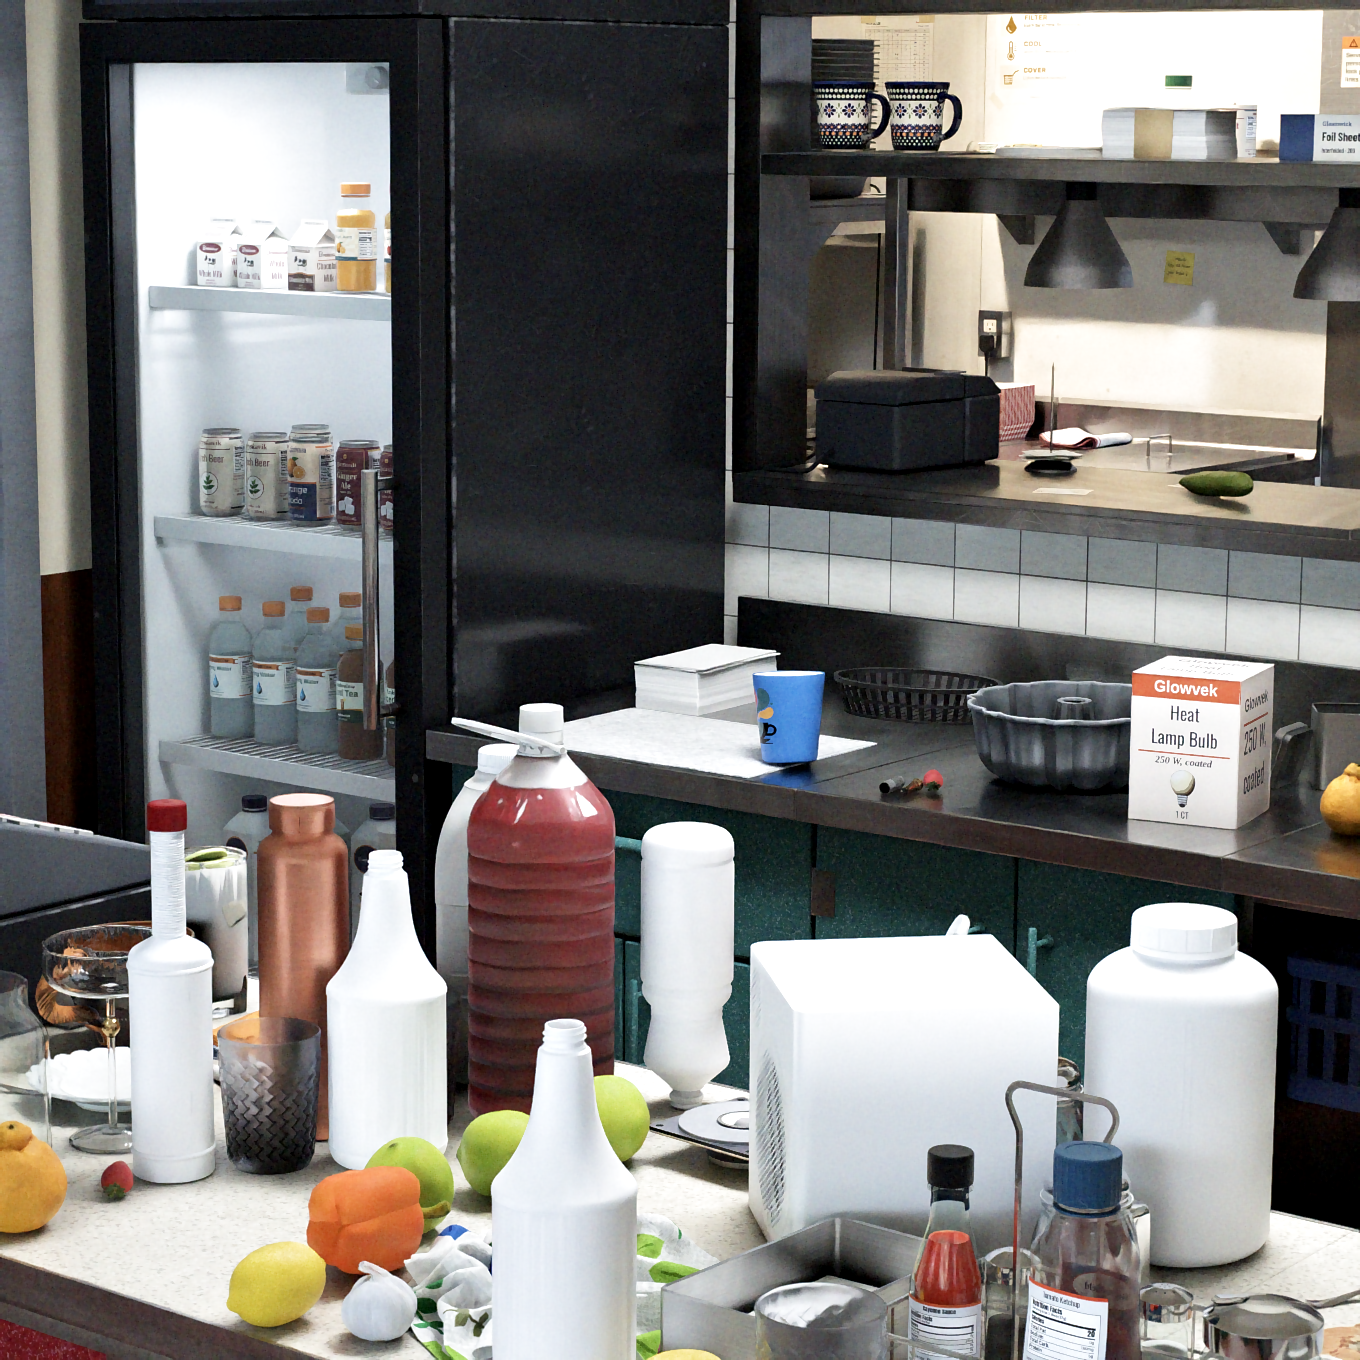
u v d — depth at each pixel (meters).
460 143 4.349
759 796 4.073
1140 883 3.801
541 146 4.476
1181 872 3.722
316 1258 2.263
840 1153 2.320
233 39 4.464
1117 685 4.189
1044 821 3.861
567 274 4.548
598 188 4.580
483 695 4.505
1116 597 4.563
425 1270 2.317
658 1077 2.843
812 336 8.653
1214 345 7.941
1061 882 3.867
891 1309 2.127
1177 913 2.421
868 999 2.335
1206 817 3.835
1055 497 4.595
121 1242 2.426
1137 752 3.861
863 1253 2.299
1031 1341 2.028
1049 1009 2.324
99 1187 2.548
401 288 4.337
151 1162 2.554
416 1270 2.319
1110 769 3.989
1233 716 3.802
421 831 4.442
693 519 4.830
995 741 4.029
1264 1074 2.375
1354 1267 2.390
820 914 4.085
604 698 4.635
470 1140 2.507
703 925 2.698
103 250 4.671
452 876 2.782
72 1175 2.576
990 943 2.492
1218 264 7.906
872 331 8.536
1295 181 4.318
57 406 4.787
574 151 4.531
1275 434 7.826
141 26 4.568
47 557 4.803
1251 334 7.877
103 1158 2.618
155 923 2.542
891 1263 2.284
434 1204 2.420
